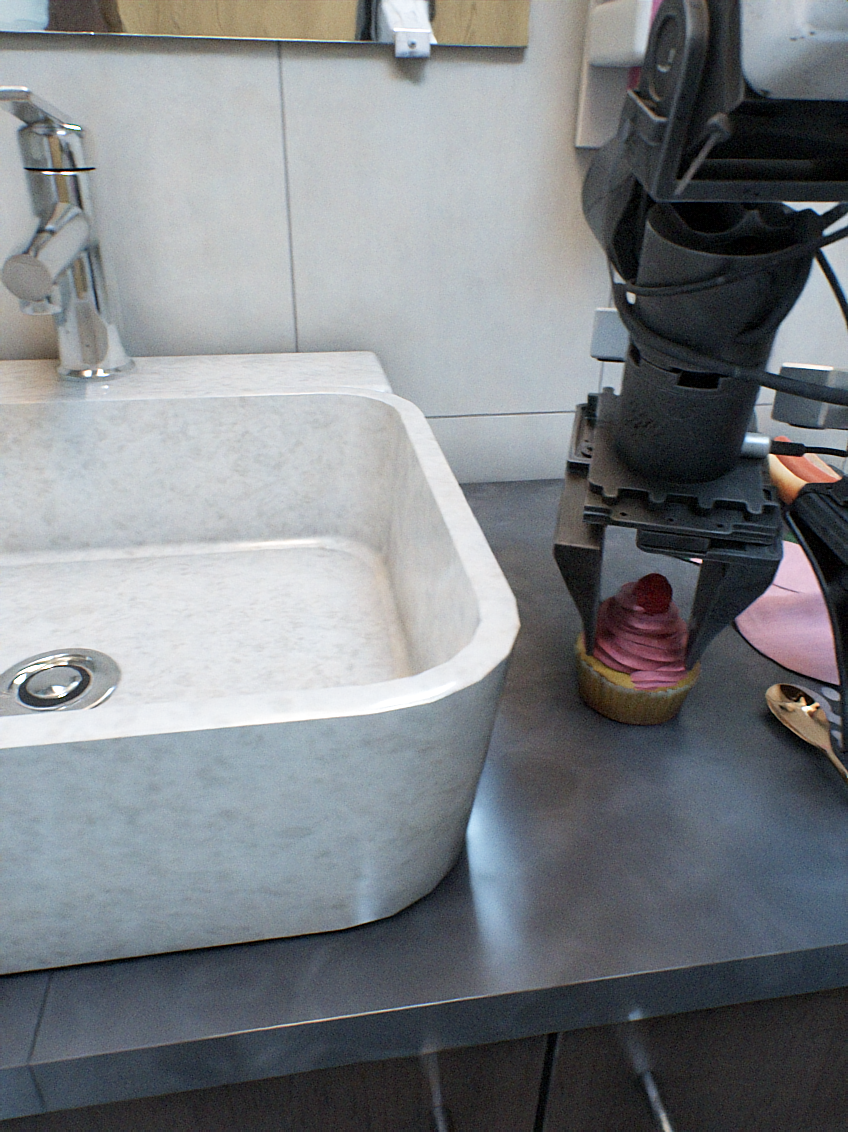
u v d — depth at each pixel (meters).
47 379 0.543
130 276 0.582
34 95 0.417
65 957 0.293
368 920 0.313
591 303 0.647
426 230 0.600
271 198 0.573
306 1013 0.287
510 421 0.684
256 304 0.606
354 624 0.477
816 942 0.315
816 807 0.378
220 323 0.608
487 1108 0.354
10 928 0.279
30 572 0.524
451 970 0.303
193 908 0.289
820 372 0.337
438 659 0.373
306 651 0.452
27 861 0.261
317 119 0.554
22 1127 0.306
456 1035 0.303
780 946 0.314
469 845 0.355
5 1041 0.277
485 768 0.397
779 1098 0.393
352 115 0.556
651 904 0.330
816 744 0.407
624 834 0.361
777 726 0.428
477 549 0.340
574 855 0.351
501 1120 0.361
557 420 0.691
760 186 0.273
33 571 0.525
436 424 0.675
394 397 0.521
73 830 0.256
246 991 0.294
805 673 0.466
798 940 0.316
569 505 0.381
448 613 0.355
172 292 0.592
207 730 0.241
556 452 0.705
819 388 0.270
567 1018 0.309
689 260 0.287
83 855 0.263
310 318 0.617
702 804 0.378
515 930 0.318
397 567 0.491
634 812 0.373
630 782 0.390
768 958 0.312
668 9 0.252
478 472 0.702
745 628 0.505
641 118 0.266
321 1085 0.325
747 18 0.222
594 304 0.648
